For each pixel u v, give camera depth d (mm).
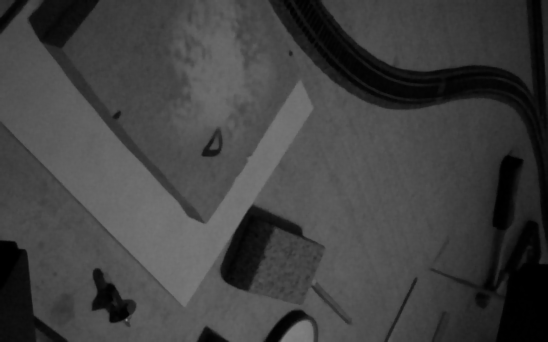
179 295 635
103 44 461
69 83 474
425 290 1141
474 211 1217
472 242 1259
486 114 1125
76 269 535
